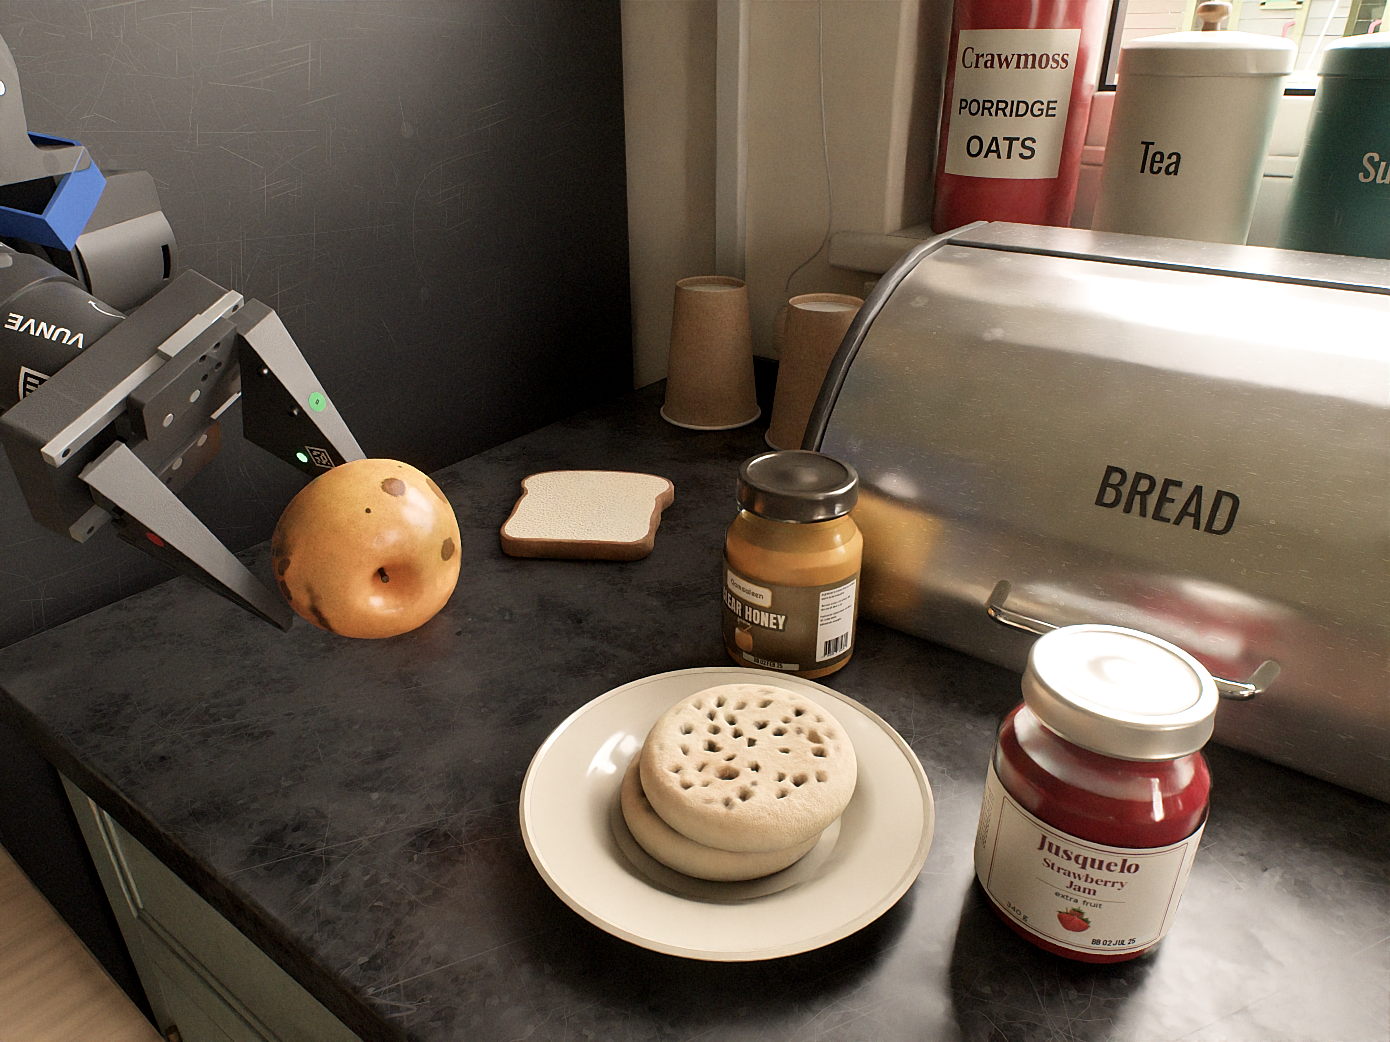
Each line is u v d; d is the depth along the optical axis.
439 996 0.330
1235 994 0.330
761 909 0.343
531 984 0.334
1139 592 0.446
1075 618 0.463
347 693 0.484
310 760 0.439
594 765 0.414
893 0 0.717
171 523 0.356
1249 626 0.421
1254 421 0.436
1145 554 0.444
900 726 0.460
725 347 0.792
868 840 0.373
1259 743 0.429
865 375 0.534
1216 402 0.448
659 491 0.671
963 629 0.501
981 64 0.698
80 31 0.510
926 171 0.820
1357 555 0.401
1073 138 0.715
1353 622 0.400
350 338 0.693
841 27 0.748
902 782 0.400
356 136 0.654
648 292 0.961
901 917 0.359
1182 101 0.628
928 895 0.369
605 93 0.833
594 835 0.378
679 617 0.548
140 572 0.614
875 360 0.535
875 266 0.775
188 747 0.447
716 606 0.559
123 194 0.427
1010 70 0.688
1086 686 0.314
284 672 0.501
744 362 0.807
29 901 0.431
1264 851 0.388
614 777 0.416
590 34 0.800
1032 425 0.481
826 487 0.456
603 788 0.408
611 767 0.418
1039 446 0.477
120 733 0.456
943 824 0.402
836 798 0.362
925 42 0.756
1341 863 0.383
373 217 0.681
